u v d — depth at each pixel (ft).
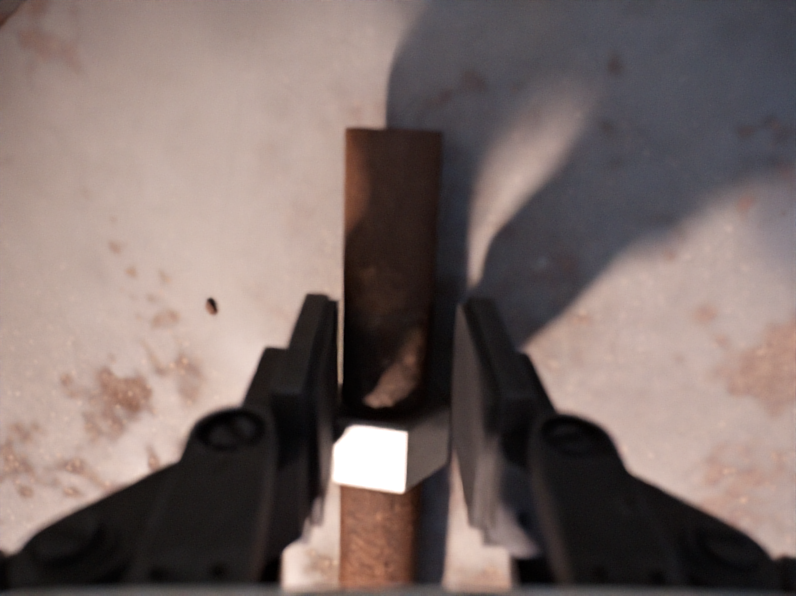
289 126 0.407
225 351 0.468
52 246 0.476
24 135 0.454
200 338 0.470
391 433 0.356
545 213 0.386
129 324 0.481
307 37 0.388
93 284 0.478
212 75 0.409
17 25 0.430
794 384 0.382
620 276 0.387
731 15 0.334
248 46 0.398
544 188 0.382
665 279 0.381
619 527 0.197
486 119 0.378
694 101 0.350
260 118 0.410
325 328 0.324
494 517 0.272
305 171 0.413
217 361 0.472
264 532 0.202
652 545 0.190
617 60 0.353
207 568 0.171
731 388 0.391
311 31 0.386
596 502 0.208
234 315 0.457
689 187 0.363
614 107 0.360
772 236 0.361
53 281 0.485
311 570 0.510
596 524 0.197
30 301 0.496
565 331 0.405
